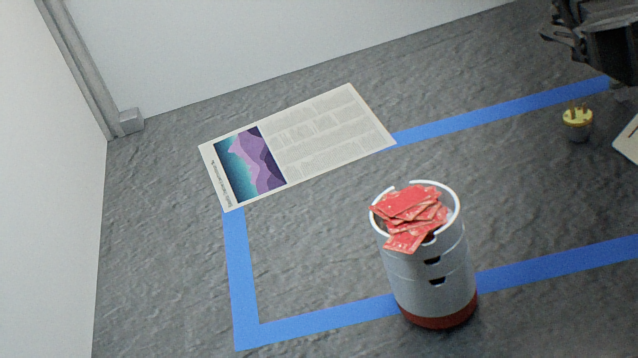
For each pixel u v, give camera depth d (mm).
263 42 1572
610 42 749
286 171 1390
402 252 926
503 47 1411
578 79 1281
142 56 1602
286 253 1248
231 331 1175
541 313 1003
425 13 1520
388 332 1070
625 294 978
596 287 1000
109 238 1444
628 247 1024
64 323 1186
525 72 1341
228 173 1448
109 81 1641
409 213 957
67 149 1429
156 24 1559
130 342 1237
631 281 988
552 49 1357
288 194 1346
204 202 1415
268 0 1518
